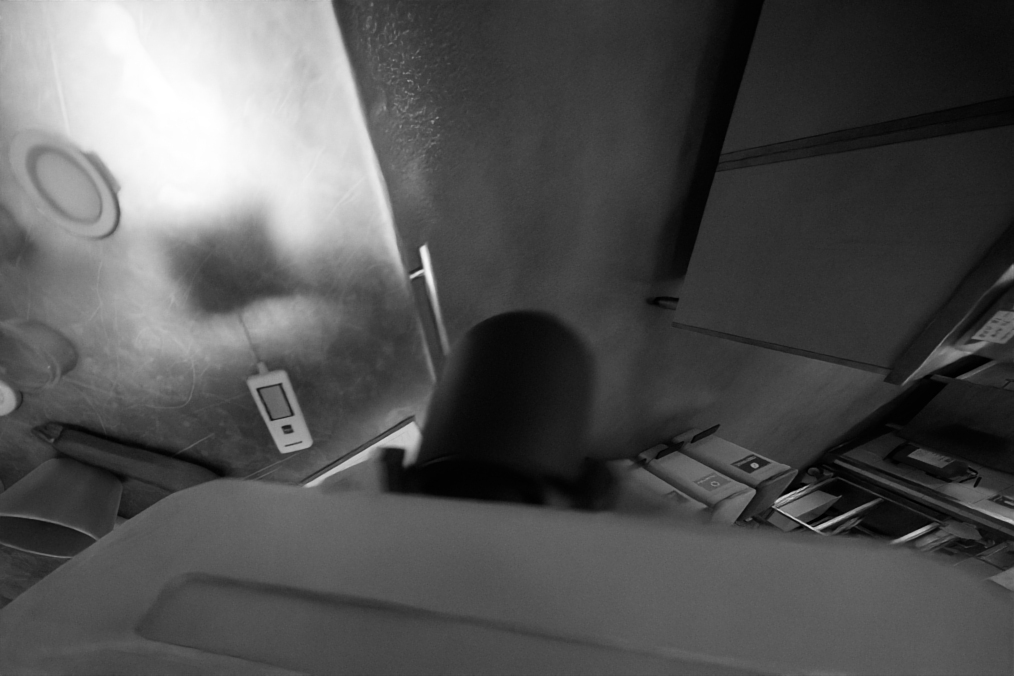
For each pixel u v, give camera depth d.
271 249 0.325
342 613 0.062
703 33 0.900
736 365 1.854
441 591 0.062
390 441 0.514
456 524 0.077
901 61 0.660
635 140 1.014
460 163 0.926
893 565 0.062
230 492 0.092
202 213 0.294
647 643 0.052
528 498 0.125
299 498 0.088
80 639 0.054
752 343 1.104
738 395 2.047
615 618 0.056
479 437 0.124
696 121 1.029
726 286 1.104
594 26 0.830
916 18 0.628
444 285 1.122
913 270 0.751
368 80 0.777
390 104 0.813
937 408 2.626
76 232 0.273
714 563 0.064
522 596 0.060
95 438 0.375
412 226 0.987
